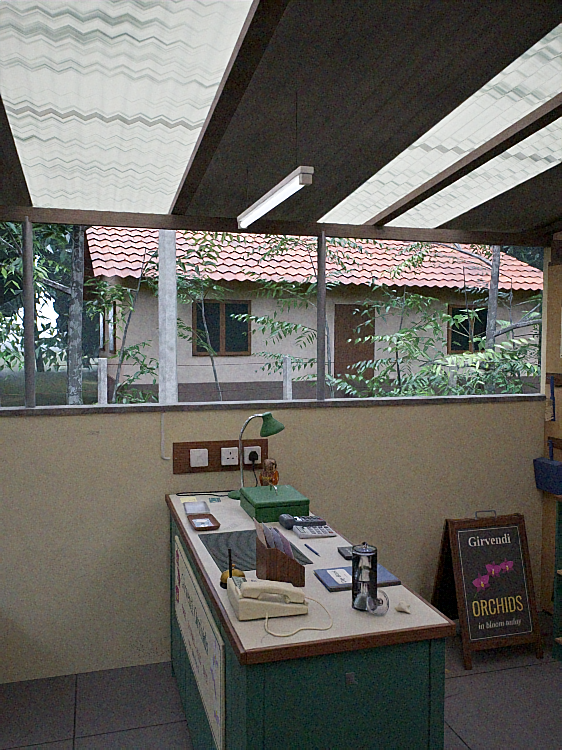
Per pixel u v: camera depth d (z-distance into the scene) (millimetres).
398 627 1758
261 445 3460
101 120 2377
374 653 1745
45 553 3197
